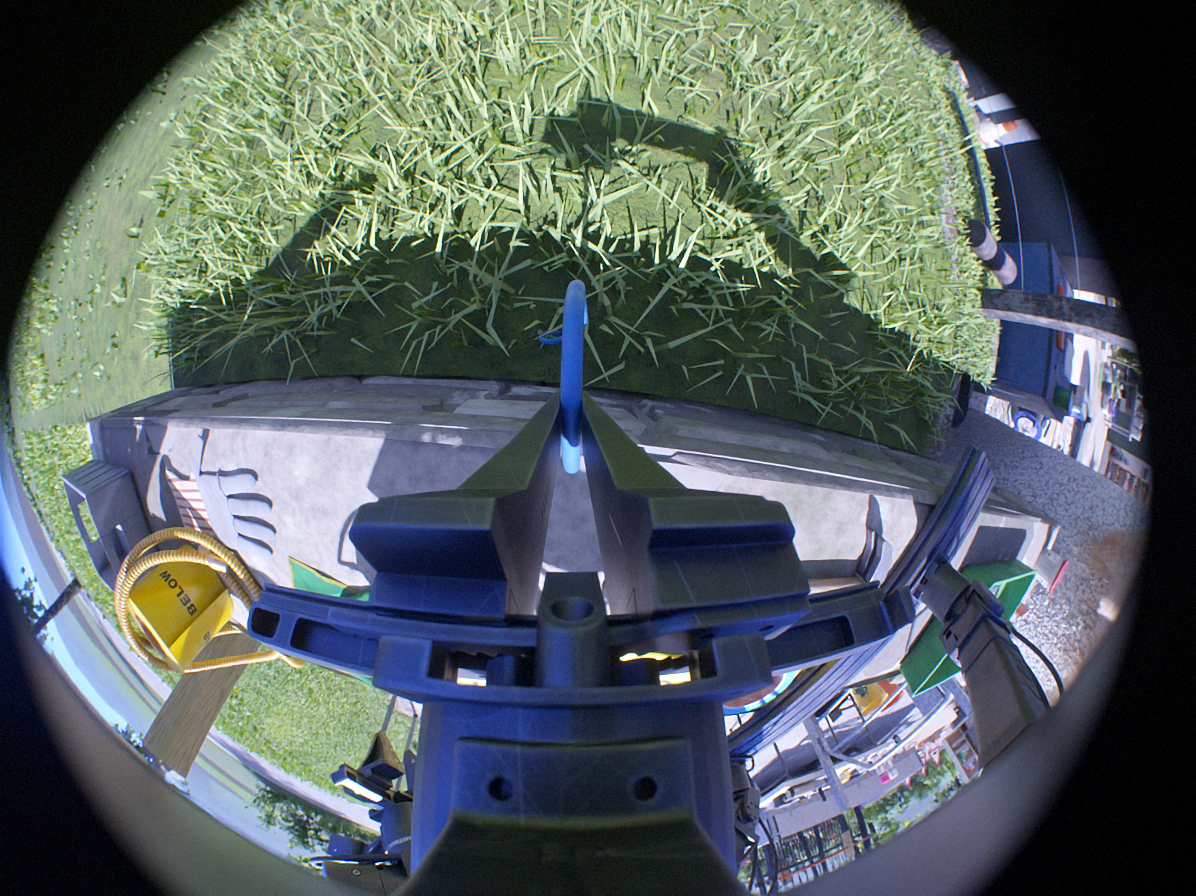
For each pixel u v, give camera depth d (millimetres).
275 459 262
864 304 503
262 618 64
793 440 405
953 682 715
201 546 292
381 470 266
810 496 275
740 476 260
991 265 339
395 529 51
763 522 51
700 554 54
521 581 79
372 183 413
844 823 2183
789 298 515
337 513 279
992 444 724
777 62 266
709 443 307
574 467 140
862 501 277
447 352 557
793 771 2870
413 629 53
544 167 428
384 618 53
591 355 567
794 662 56
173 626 224
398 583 62
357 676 300
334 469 265
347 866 104
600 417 103
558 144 409
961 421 834
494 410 346
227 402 363
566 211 465
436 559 58
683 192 445
